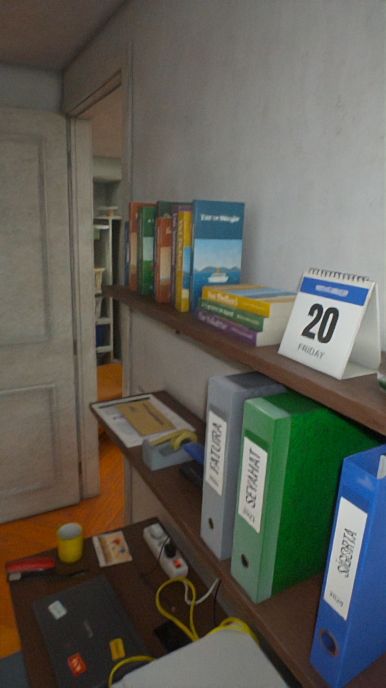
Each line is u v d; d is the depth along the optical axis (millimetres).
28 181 2210
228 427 680
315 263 835
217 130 1074
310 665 569
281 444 594
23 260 2298
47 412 2585
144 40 1377
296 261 881
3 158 2126
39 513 2734
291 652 587
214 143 1092
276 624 630
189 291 957
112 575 1355
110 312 4789
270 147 911
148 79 1380
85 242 2474
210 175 1124
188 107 1183
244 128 981
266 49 888
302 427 607
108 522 2695
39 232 2303
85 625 1155
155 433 1196
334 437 649
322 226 810
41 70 2215
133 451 1099
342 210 765
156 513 1708
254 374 746
